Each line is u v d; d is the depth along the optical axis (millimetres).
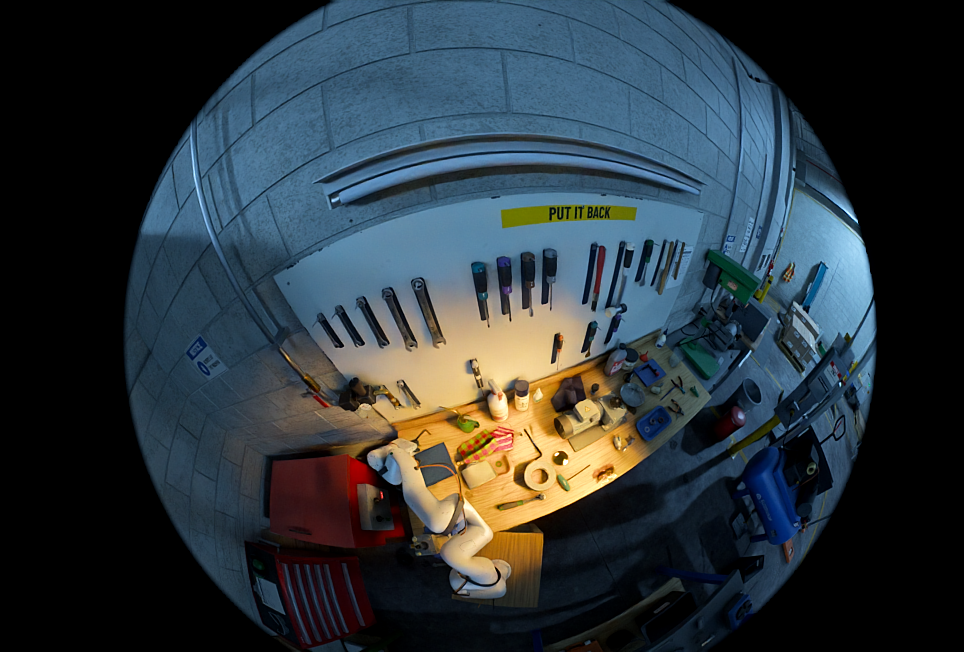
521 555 631
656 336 1252
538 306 706
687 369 1040
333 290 433
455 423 996
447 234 458
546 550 1030
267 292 352
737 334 1088
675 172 394
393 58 126
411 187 372
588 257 630
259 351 432
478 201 426
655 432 804
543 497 683
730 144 332
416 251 460
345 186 254
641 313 968
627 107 298
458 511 443
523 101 284
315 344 525
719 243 869
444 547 371
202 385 304
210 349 285
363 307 480
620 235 604
